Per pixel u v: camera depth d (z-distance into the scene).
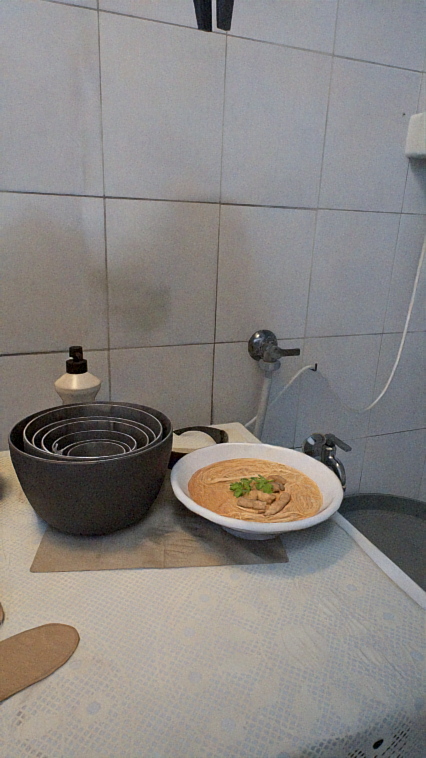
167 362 0.881
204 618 0.448
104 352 0.833
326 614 0.458
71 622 0.439
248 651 0.415
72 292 0.782
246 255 0.873
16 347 0.777
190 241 0.827
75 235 0.757
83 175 0.735
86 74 0.696
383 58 0.853
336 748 0.349
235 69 0.768
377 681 0.388
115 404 0.663
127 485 0.510
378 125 0.889
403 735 0.394
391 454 1.171
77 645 0.413
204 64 0.749
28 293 0.758
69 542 0.545
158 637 0.426
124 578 0.495
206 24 0.300
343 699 0.372
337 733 0.351
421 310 1.065
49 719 0.352
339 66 0.829
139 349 0.854
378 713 0.365
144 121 0.743
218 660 0.405
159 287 0.833
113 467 0.492
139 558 0.521
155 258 0.815
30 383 0.803
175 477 0.570
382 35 0.839
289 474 0.626
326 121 0.851
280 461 0.655
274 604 0.468
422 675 0.394
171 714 0.359
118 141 0.739
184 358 0.891
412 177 0.950
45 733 0.343
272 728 0.348
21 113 0.682
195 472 0.618
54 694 0.371
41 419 0.608
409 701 0.376
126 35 0.699
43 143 0.703
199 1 0.290
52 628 0.428
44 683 0.380
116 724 0.351
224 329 0.902
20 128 0.687
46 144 0.705
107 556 0.524
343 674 0.395
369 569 0.520
